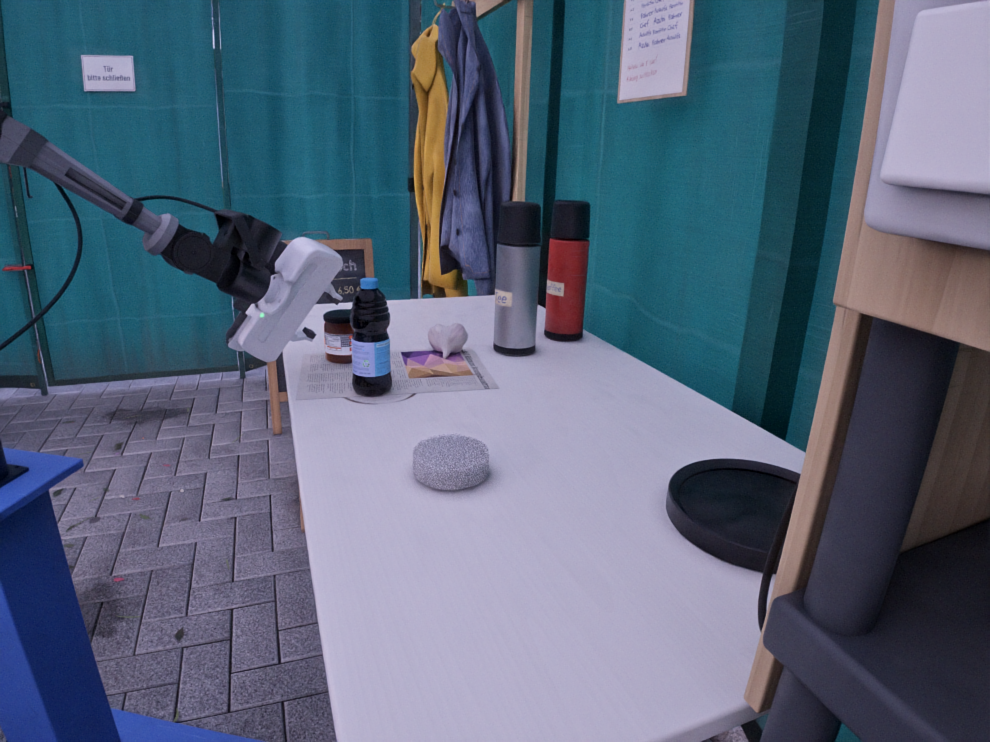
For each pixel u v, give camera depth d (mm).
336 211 2956
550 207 1676
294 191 2884
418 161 1887
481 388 908
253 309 874
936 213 166
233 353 2983
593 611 460
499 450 718
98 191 663
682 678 396
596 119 1452
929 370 232
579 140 1561
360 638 425
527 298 1032
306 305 908
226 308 2906
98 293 2680
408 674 396
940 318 198
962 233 160
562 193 1635
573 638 432
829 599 277
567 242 1100
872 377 250
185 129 2608
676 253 1172
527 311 1040
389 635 429
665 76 1074
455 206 1621
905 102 163
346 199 2951
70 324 2674
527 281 1023
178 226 736
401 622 443
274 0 2599
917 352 233
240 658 1322
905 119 163
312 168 2869
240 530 1795
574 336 1159
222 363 2977
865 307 226
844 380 277
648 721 363
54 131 2423
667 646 425
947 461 334
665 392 918
